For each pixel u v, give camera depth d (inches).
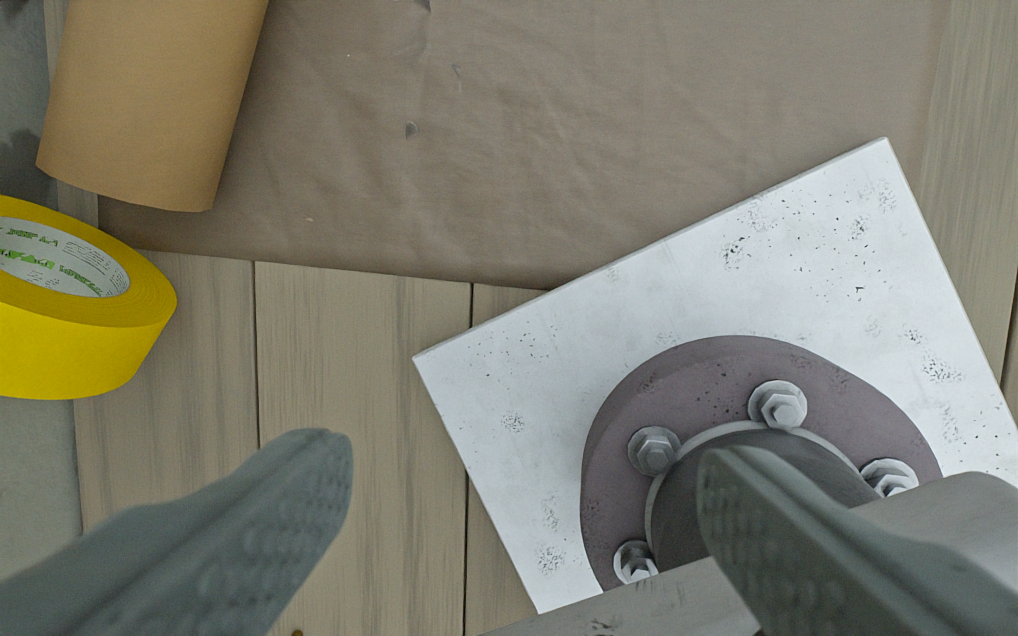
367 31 12.87
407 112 12.96
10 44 13.97
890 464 9.79
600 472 10.77
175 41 10.64
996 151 11.12
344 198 13.47
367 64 12.98
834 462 8.89
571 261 12.76
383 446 14.19
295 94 13.35
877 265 11.12
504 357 12.66
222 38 11.23
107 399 15.42
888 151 10.84
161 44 10.54
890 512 5.74
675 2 11.71
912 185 11.38
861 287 11.22
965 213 11.35
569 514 12.87
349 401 14.19
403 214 13.27
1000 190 11.19
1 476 14.29
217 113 11.84
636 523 10.78
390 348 13.82
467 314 13.39
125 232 14.60
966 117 11.13
